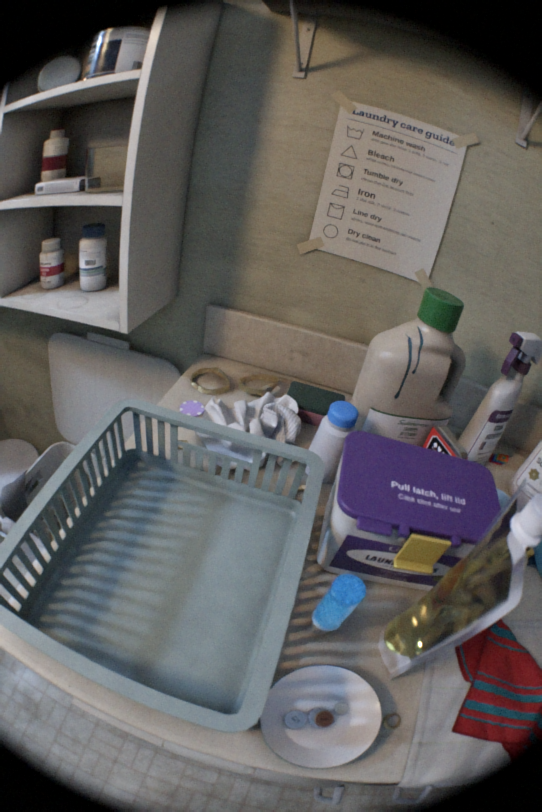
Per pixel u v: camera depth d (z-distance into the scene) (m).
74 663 0.209
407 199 0.506
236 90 0.455
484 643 0.344
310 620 0.373
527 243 0.477
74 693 0.256
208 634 0.341
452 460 0.418
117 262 0.697
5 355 0.957
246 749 0.248
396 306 0.620
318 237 0.585
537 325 0.550
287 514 0.481
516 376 0.507
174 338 0.776
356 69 0.389
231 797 0.676
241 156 0.531
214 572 0.401
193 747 0.242
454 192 0.473
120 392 0.848
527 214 0.448
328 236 0.580
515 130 0.366
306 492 0.385
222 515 0.465
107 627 0.322
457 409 0.675
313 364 0.708
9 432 1.184
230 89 0.455
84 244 0.593
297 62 0.386
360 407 0.542
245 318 0.690
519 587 0.419
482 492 0.382
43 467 0.939
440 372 0.480
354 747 0.242
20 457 1.030
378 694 0.306
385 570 0.393
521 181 0.419
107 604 0.343
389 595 0.407
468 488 0.385
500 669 0.316
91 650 0.297
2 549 0.264
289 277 0.643
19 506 0.832
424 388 0.494
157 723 0.255
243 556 0.424
